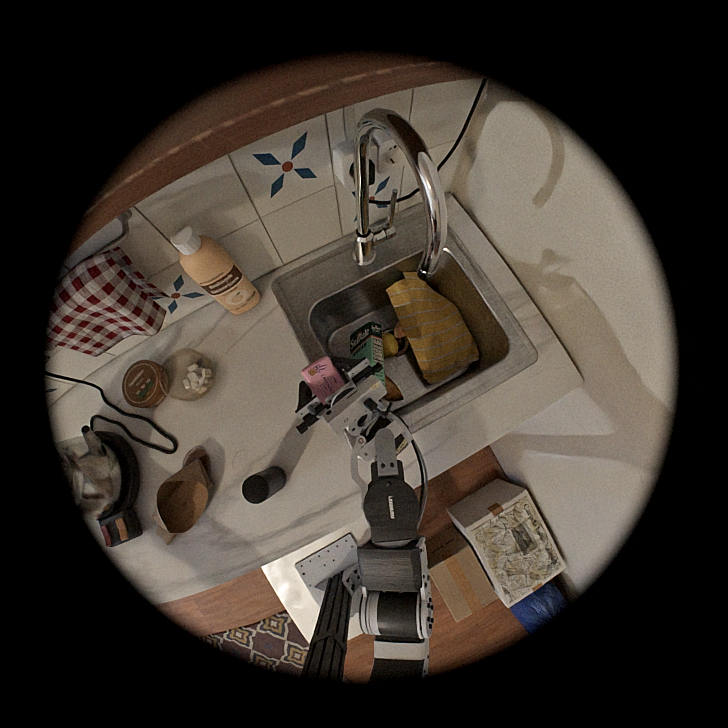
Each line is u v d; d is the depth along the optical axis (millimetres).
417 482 525
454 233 637
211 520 517
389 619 286
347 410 350
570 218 431
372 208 601
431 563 1089
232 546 506
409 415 550
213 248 423
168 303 546
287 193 460
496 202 572
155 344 601
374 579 304
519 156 454
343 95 169
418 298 678
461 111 448
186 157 157
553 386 557
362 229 526
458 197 678
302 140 382
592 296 467
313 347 586
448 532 1275
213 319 610
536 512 1054
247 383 576
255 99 156
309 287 617
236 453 545
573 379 559
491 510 1072
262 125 164
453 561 1060
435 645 1177
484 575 1043
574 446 710
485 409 551
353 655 1177
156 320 461
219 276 470
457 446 537
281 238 552
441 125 465
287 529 512
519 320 590
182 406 569
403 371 749
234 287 517
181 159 157
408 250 631
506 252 626
